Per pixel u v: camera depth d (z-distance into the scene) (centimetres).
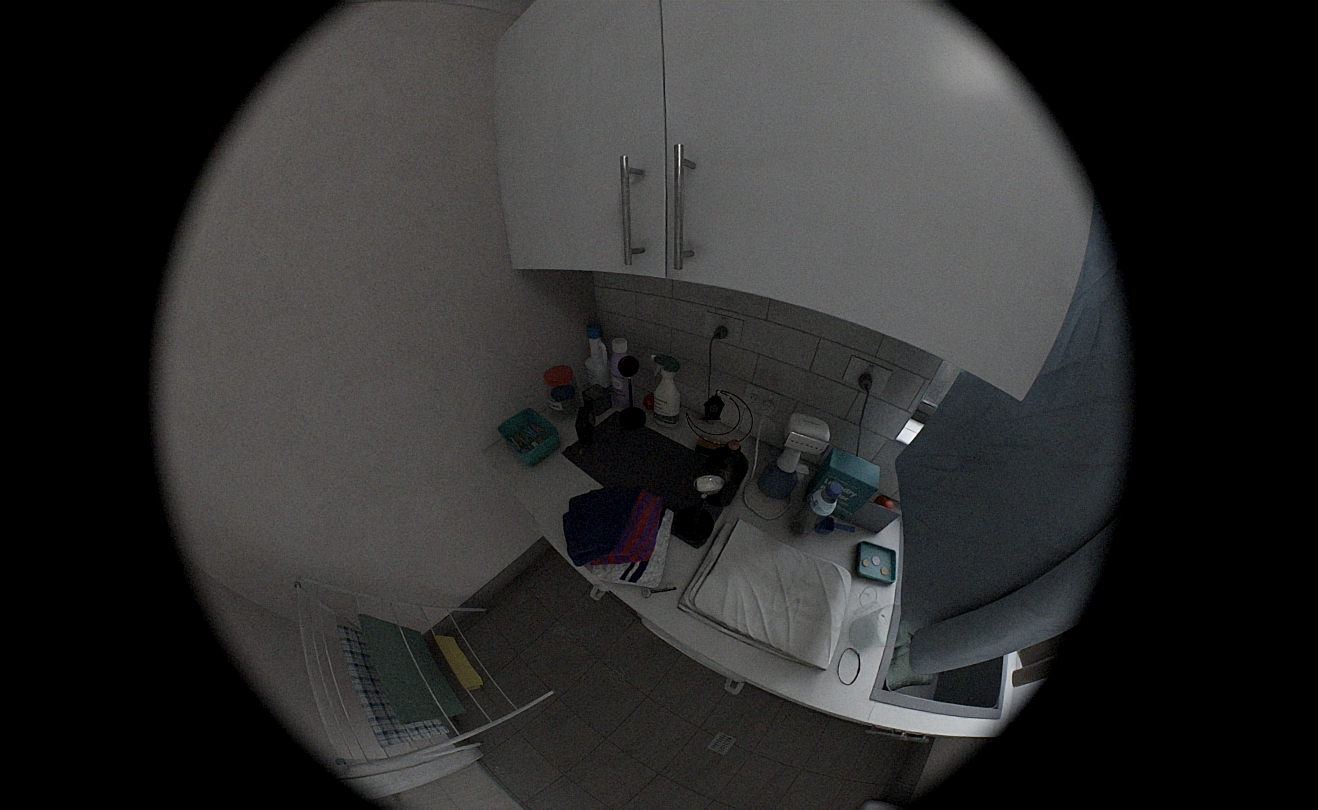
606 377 99.0
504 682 64.4
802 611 35.8
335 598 32.0
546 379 83.9
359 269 32.9
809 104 13.2
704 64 15.4
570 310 91.6
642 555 47.6
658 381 99.9
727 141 21.3
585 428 77.2
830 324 50.6
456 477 73.6
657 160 27.7
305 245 19.5
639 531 52.3
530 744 39.4
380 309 40.8
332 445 36.4
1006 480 12.5
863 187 15.5
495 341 72.0
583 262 47.5
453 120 31.5
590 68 21.5
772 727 44.2
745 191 24.0
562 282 83.7
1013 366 10.0
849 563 43.5
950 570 16.2
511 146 40.9
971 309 12.7
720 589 43.6
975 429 22.9
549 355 91.6
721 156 22.9
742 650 33.2
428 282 48.8
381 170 26.1
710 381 83.7
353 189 23.2
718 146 22.3
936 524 25.4
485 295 63.6
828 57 8.0
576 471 74.0
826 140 14.9
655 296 80.4
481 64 25.1
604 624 96.9
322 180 15.9
